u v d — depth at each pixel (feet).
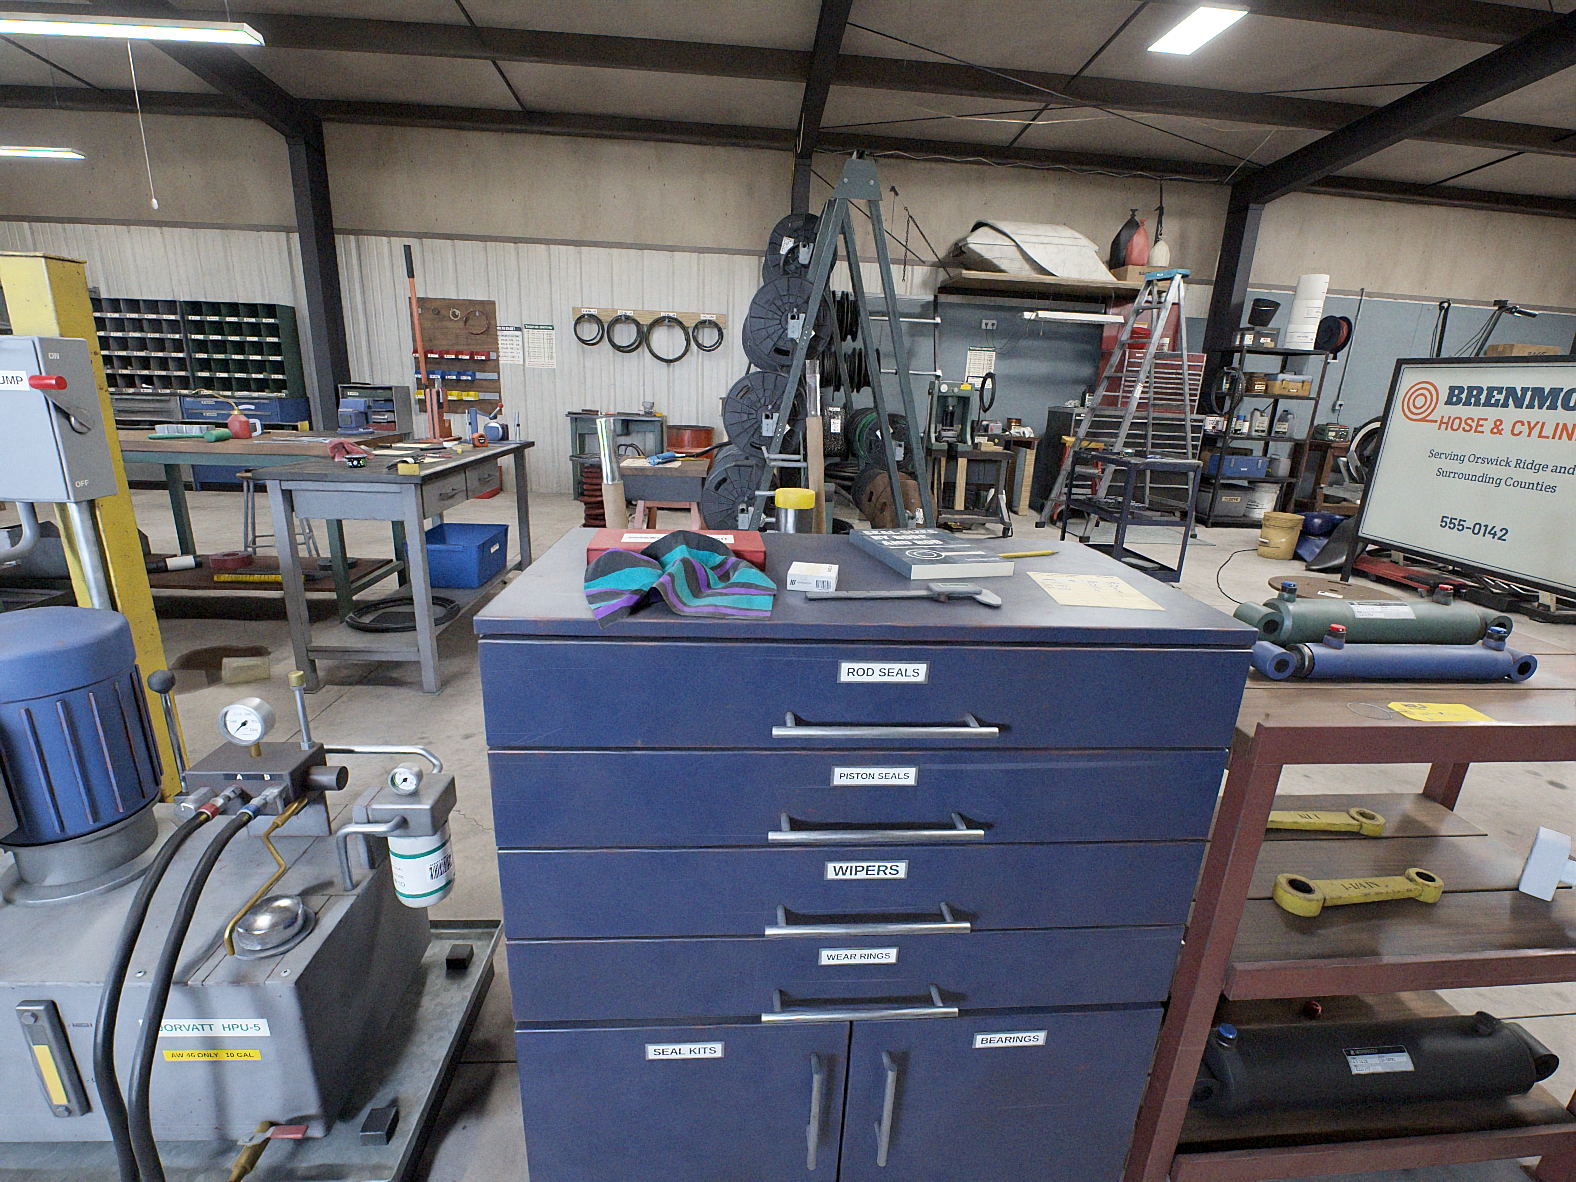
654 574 2.747
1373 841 4.121
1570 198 24.873
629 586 2.730
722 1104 3.054
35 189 21.536
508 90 20.232
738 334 24.013
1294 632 3.722
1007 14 15.734
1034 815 2.747
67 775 3.314
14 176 21.380
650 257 23.143
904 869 2.765
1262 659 3.341
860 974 2.905
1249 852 2.929
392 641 9.259
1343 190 24.010
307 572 11.715
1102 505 16.123
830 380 22.328
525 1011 2.835
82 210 21.832
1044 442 24.935
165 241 21.921
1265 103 19.128
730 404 11.431
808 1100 3.085
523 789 2.553
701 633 2.448
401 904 4.156
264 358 22.195
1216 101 19.029
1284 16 14.609
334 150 21.882
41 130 21.108
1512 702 3.204
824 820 2.682
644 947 2.788
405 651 9.111
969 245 21.818
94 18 9.504
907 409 11.058
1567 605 15.908
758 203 23.223
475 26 16.708
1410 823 4.315
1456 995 5.157
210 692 9.034
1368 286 25.491
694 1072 2.991
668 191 22.921
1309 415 26.288
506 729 2.482
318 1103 3.322
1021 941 2.920
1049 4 15.321
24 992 3.020
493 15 16.674
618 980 2.824
